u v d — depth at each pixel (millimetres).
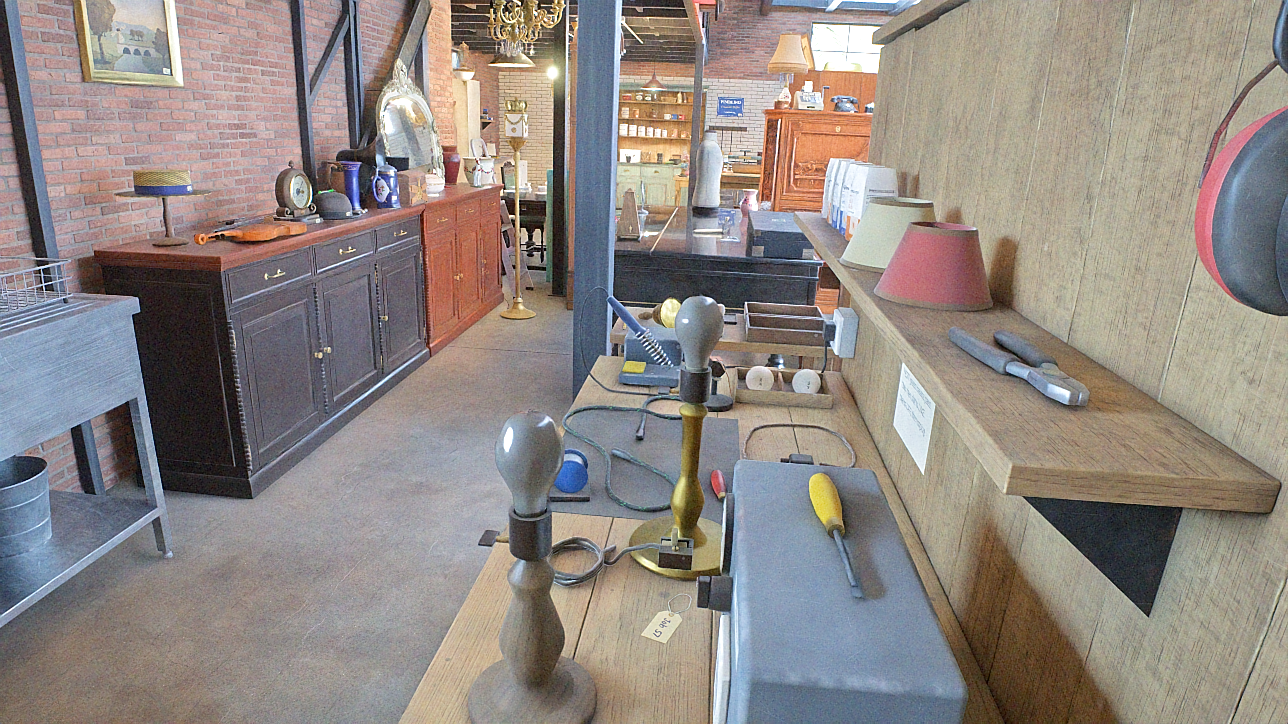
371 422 3663
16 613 1870
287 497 2906
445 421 3715
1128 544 482
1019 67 793
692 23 7153
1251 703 393
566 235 6851
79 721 1765
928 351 604
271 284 2932
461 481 3105
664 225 4037
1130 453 417
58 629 2083
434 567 2497
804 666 489
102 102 2718
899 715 480
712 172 4669
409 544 2626
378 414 3765
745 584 578
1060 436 438
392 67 4951
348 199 3648
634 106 12069
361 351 3761
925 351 604
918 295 760
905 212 934
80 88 2612
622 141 12259
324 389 3401
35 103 2431
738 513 691
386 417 3732
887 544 641
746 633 521
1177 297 493
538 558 641
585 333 2143
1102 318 592
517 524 631
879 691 477
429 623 2215
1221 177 334
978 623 805
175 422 2826
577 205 2033
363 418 3707
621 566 950
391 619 2224
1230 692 411
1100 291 597
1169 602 477
